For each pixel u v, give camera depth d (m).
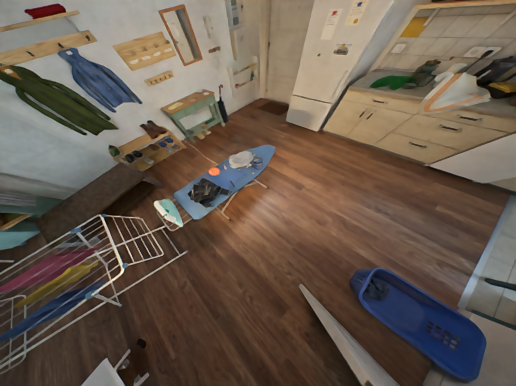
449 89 1.134
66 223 1.483
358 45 1.198
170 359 1.089
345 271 1.245
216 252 1.482
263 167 1.076
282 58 2.250
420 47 1.343
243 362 1.030
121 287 1.418
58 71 1.270
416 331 0.995
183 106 1.968
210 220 1.695
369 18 1.053
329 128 2.109
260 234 1.524
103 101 1.534
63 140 1.705
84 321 1.300
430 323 1.013
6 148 1.468
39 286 1.533
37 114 1.373
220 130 2.723
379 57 1.568
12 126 1.390
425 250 1.252
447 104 1.160
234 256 1.436
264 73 2.665
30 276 0.825
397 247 1.292
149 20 1.388
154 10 1.362
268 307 1.181
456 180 1.562
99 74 1.366
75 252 0.971
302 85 1.782
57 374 1.127
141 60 1.504
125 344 1.173
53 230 1.455
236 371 1.010
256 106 3.045
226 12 1.721
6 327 1.359
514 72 1.149
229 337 1.112
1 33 1.004
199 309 1.235
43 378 1.125
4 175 1.584
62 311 0.817
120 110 1.766
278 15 1.853
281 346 1.048
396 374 0.912
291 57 2.153
